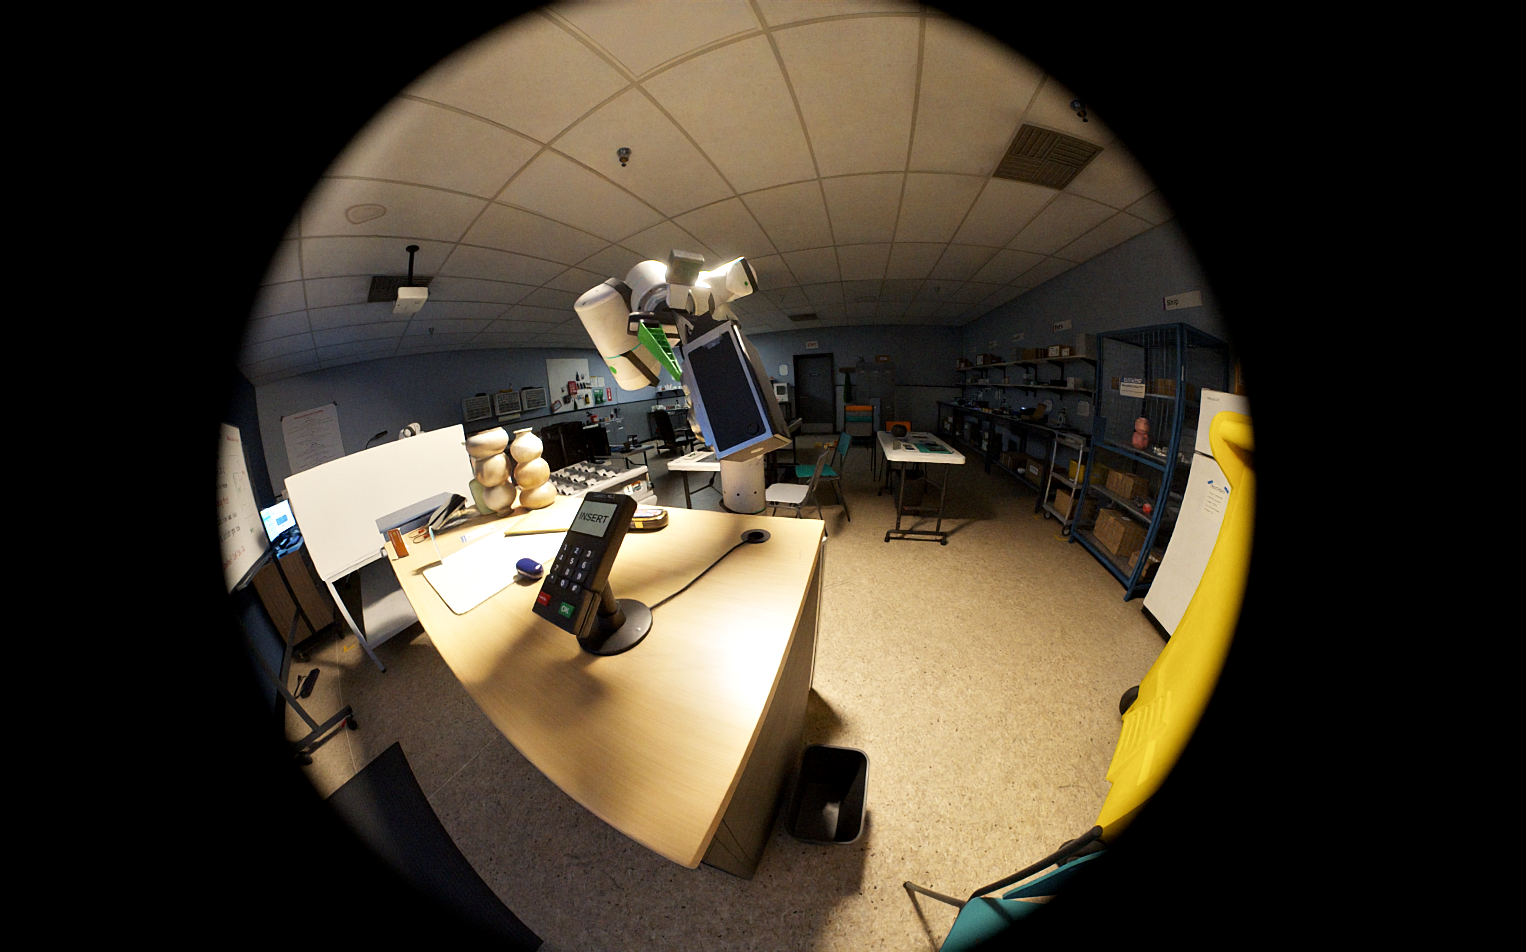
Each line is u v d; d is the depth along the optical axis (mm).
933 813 497
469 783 550
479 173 737
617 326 454
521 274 2113
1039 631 1043
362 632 1094
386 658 982
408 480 1191
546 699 239
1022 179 789
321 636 760
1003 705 774
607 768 177
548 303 3077
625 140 904
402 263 1061
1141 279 691
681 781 171
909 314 5012
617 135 852
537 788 635
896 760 730
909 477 2834
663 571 488
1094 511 1489
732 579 455
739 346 232
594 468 2147
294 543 839
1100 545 1309
